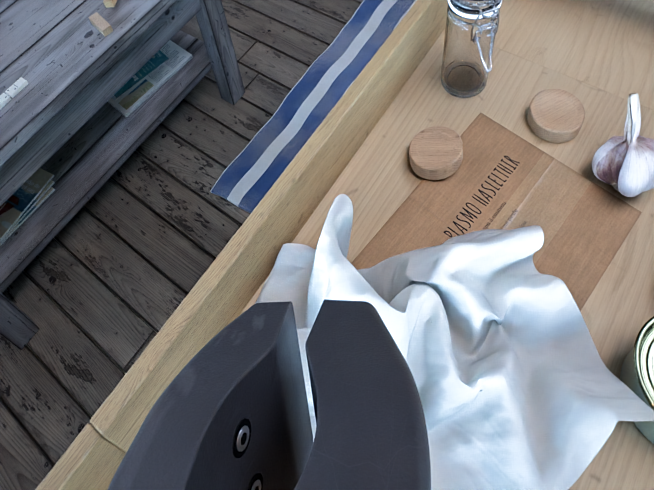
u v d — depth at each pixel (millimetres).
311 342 130
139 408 349
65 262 1455
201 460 104
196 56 1637
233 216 1470
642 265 400
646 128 466
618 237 409
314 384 116
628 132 411
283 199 406
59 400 1250
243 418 123
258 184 1510
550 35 541
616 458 334
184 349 368
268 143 1584
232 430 118
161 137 1663
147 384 346
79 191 1403
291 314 154
